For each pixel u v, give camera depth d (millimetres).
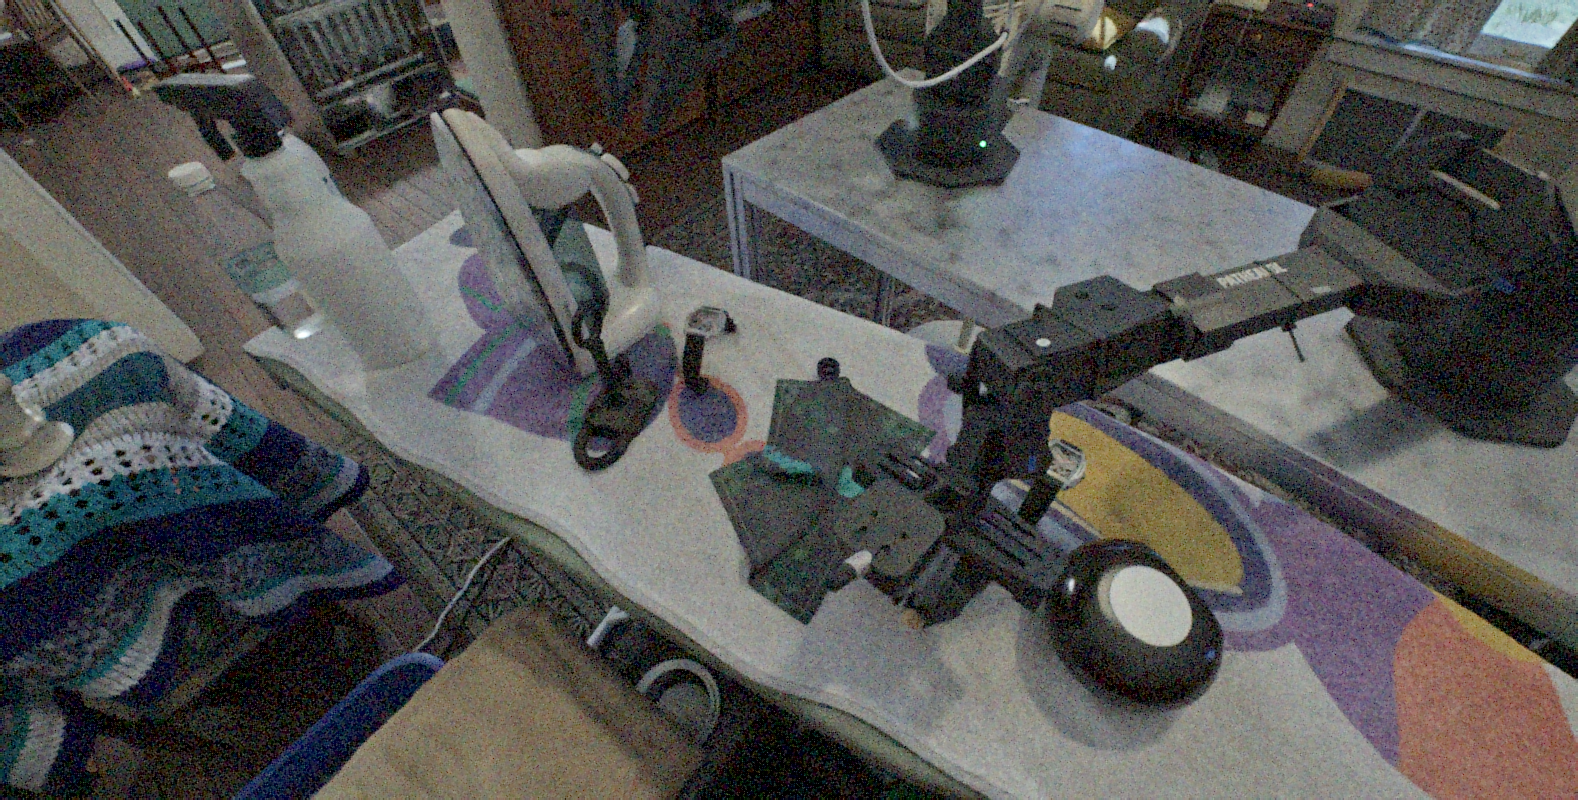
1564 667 1102
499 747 493
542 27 2105
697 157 2740
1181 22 2408
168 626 807
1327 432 508
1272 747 379
